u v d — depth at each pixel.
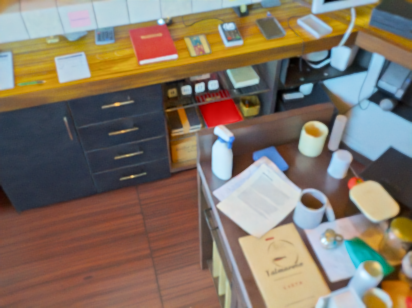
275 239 1.586
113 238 2.719
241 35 2.417
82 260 2.625
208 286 2.498
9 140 2.338
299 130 1.865
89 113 2.349
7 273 2.584
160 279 2.532
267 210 1.675
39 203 2.763
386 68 2.635
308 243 1.580
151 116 2.485
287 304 1.427
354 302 1.309
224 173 1.750
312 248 1.566
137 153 2.612
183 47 2.354
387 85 2.484
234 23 2.442
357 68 2.646
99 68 2.244
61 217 2.832
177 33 2.443
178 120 2.795
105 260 2.621
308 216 1.557
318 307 1.344
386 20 2.363
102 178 2.754
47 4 1.918
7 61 2.283
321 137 1.774
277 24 2.458
